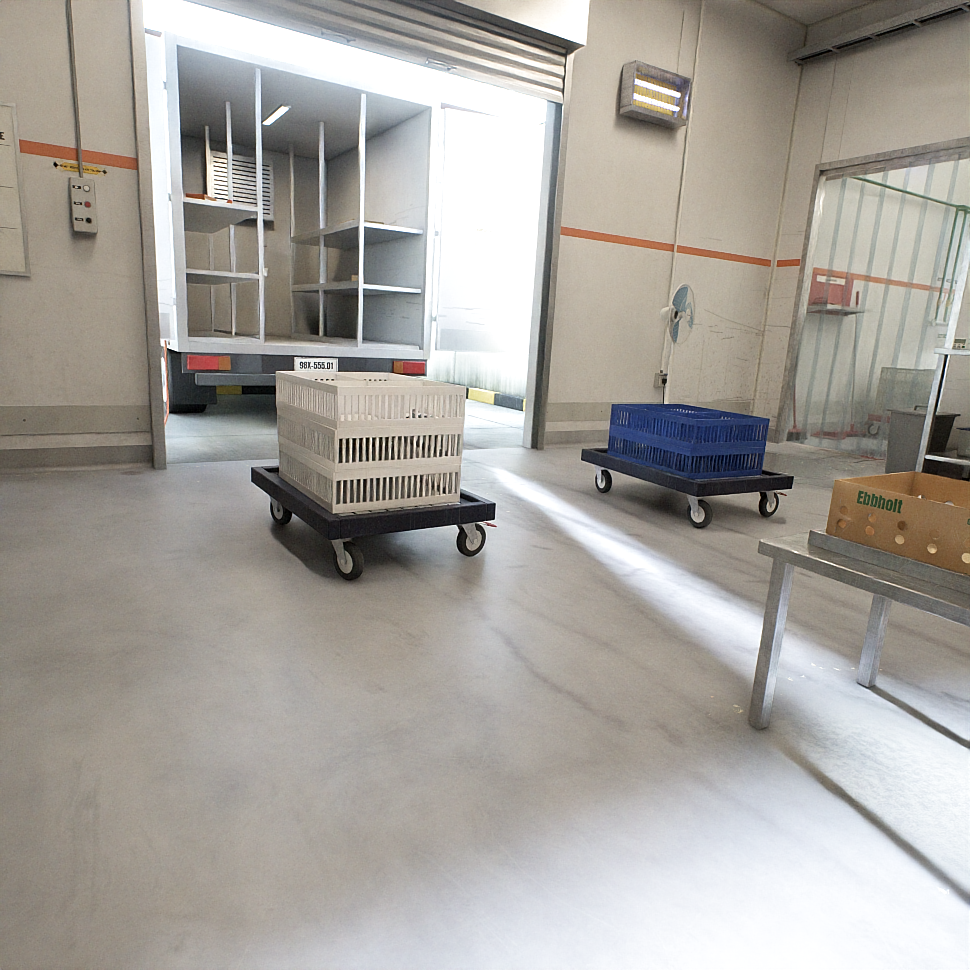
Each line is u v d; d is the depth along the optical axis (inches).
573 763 53.10
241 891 39.51
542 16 160.32
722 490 121.17
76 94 123.95
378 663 66.94
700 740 57.16
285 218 278.96
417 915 38.59
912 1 189.80
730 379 233.55
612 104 184.90
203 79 192.65
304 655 67.67
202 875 40.48
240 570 89.23
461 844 44.09
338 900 39.29
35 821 43.93
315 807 46.67
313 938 36.78
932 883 43.14
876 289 265.47
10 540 95.42
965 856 45.64
